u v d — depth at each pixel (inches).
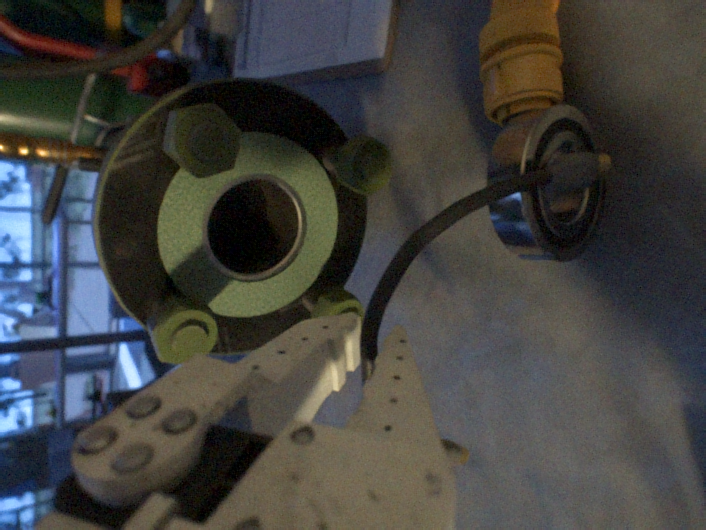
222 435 3.58
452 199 10.48
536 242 6.55
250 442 3.53
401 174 11.93
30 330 165.05
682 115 6.78
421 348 11.33
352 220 10.95
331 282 11.13
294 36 16.45
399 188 12.00
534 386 8.78
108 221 7.95
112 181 7.80
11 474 261.42
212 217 10.72
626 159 7.42
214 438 3.56
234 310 9.70
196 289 9.08
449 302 10.57
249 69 19.87
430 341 11.07
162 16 50.82
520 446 9.04
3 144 16.32
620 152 7.49
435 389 10.94
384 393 4.20
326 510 2.72
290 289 10.36
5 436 254.09
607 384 7.67
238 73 20.93
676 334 6.85
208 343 8.06
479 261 9.85
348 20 13.64
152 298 8.77
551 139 6.64
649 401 7.15
